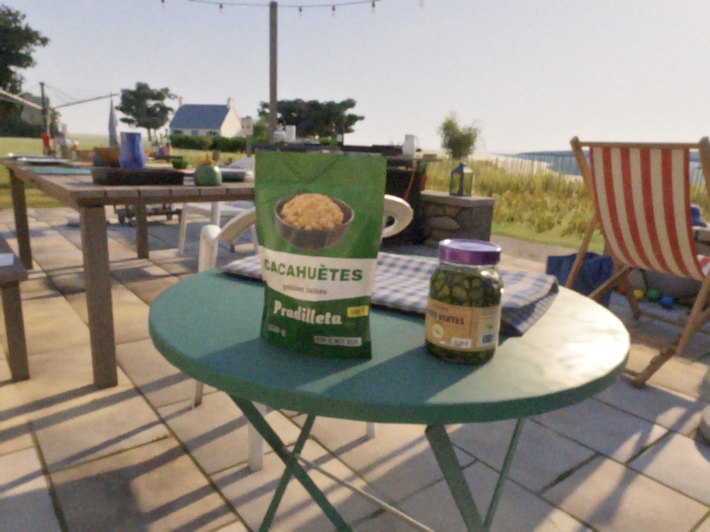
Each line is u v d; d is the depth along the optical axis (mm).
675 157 2019
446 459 470
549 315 652
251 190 1992
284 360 483
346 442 1627
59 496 1336
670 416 1880
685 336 2113
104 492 1357
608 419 1839
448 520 1304
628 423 1818
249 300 663
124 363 2132
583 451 1634
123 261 3879
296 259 478
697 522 1342
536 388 447
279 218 488
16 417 1697
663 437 1746
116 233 4991
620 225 2390
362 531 1255
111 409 1769
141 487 1381
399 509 1343
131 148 2335
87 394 1864
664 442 1707
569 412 1877
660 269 2463
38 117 8063
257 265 795
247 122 9764
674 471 1551
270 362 478
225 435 1639
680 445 1693
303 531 1247
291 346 506
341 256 471
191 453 1541
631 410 1912
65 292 3059
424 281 754
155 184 1892
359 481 1441
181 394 1891
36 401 1803
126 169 1990
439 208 4832
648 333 2760
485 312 478
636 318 2971
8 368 2051
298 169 481
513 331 578
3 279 1724
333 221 468
